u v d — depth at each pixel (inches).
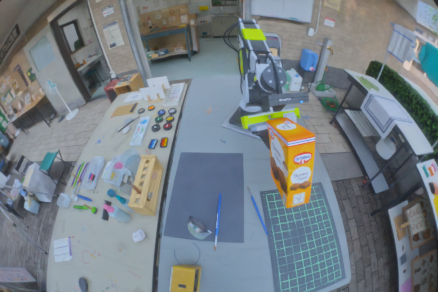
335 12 49.56
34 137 85.00
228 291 12.27
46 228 38.31
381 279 21.01
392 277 18.94
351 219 38.80
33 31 34.94
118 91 78.39
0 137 66.26
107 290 12.17
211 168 21.85
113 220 18.90
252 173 21.14
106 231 17.74
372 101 35.70
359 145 54.24
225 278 13.24
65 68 70.08
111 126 32.31
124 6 49.57
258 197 18.95
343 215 40.35
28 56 43.84
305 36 67.25
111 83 80.45
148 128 30.51
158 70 118.49
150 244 17.05
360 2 36.84
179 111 33.15
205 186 20.21
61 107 91.81
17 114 73.76
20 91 62.19
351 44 62.86
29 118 99.37
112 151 27.32
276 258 14.02
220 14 167.38
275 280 12.44
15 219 35.57
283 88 34.63
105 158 26.32
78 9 69.37
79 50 94.41
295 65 83.80
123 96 40.89
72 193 21.48
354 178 48.24
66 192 21.56
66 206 19.65
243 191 19.46
